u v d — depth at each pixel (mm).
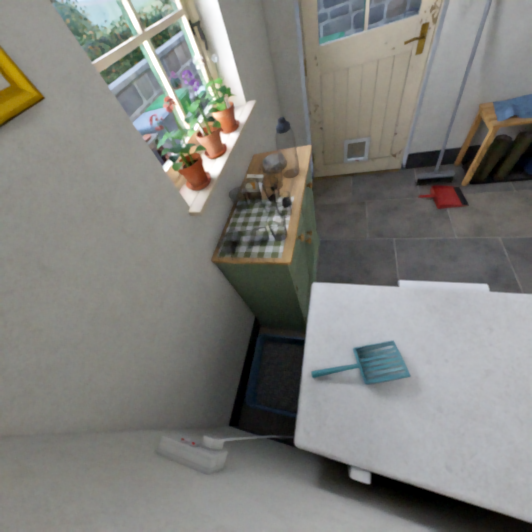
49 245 464
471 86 1624
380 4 3246
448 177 2012
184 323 878
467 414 538
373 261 1761
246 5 1289
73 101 495
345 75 1732
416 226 1827
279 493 478
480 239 1621
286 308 1354
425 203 1926
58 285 481
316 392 650
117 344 615
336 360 682
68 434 500
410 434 547
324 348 710
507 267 1468
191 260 904
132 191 641
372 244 1848
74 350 515
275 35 1626
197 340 963
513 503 450
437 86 1664
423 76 1632
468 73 1483
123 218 618
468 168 1979
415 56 1560
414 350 640
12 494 262
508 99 1622
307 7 1480
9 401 416
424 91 1719
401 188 2095
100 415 578
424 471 507
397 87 1724
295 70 1767
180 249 840
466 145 1904
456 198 1863
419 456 522
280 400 1406
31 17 425
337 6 3350
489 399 542
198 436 817
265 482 523
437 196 1928
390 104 1822
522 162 1819
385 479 927
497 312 635
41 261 452
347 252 1873
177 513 310
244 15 1270
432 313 680
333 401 627
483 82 1593
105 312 580
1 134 393
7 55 382
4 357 407
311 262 1673
